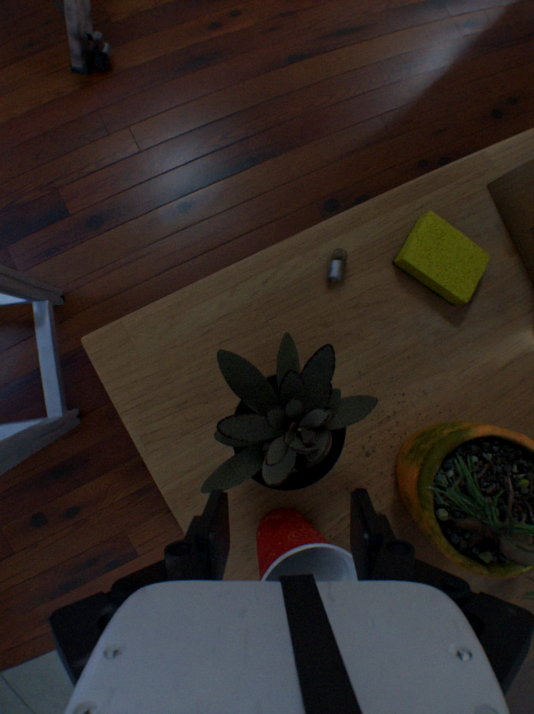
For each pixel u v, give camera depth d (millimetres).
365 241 394
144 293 1094
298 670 77
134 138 1095
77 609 122
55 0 865
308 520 381
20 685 1009
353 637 91
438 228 381
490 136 1283
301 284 383
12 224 1039
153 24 1107
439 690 74
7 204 1037
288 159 1166
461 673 79
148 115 1102
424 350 403
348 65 1203
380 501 393
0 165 1034
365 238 395
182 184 1115
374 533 147
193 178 1120
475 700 71
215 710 71
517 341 421
